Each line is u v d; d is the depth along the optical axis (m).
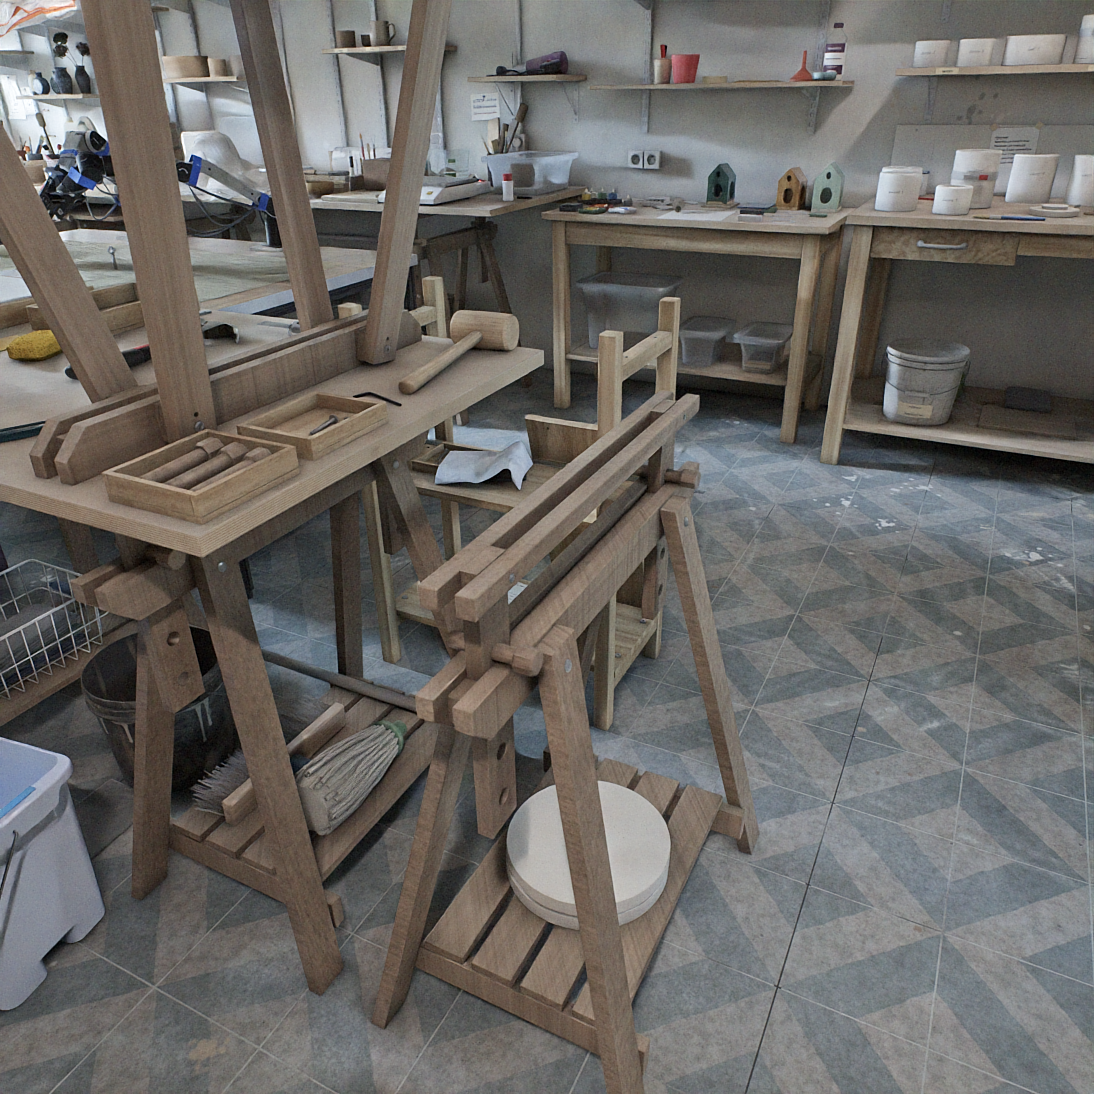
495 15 3.678
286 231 1.360
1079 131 2.942
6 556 2.637
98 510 0.926
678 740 1.848
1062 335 3.232
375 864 1.565
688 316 3.858
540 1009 1.201
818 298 3.484
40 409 1.225
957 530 2.686
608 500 1.274
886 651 2.123
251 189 2.741
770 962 1.378
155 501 0.906
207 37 4.379
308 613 2.321
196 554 0.879
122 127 0.827
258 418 1.094
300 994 1.343
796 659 2.100
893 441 3.356
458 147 4.013
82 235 3.213
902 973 1.357
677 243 3.231
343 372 1.357
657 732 1.872
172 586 1.140
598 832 1.028
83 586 1.071
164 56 4.537
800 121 3.324
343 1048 1.266
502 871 1.378
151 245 0.908
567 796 0.979
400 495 1.492
